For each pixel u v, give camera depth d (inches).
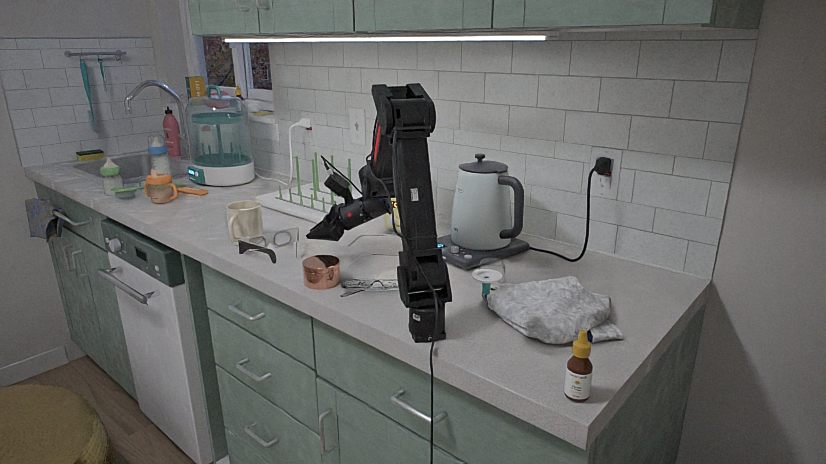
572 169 49.98
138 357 72.93
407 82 60.35
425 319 34.91
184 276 60.18
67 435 59.81
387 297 41.76
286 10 51.63
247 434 57.80
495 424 33.32
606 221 49.07
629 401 33.05
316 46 68.70
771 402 43.84
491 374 32.06
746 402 45.13
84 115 91.41
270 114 81.52
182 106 88.53
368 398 41.49
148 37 96.37
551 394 30.21
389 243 52.90
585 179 49.39
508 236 47.69
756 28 37.60
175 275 59.63
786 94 38.12
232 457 62.10
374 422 41.62
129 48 94.46
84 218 75.76
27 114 85.36
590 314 36.06
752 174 40.71
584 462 29.60
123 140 96.92
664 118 43.65
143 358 71.67
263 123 80.07
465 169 47.70
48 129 87.92
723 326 44.82
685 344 42.22
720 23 30.52
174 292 59.97
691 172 43.33
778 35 37.58
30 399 65.90
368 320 38.33
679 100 42.60
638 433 36.63
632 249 48.13
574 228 51.35
